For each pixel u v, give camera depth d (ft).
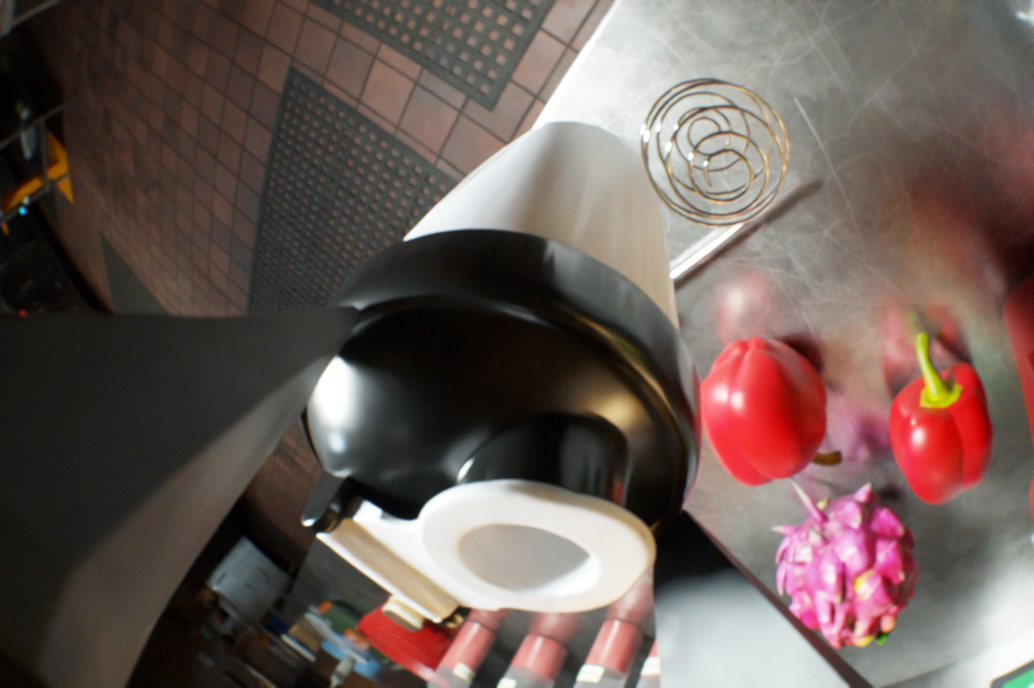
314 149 5.234
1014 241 0.636
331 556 3.287
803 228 0.862
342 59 4.431
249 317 0.171
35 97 8.235
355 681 15.631
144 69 5.680
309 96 4.852
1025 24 0.393
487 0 3.574
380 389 0.279
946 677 1.339
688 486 0.321
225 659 15.446
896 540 0.918
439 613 0.328
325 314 0.236
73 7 5.556
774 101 0.757
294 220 6.033
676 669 0.291
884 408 0.975
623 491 0.271
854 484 1.123
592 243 0.343
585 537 0.230
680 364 0.302
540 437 0.263
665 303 0.371
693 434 0.301
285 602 16.603
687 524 0.357
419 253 0.294
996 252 0.671
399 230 5.401
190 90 5.528
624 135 0.917
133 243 8.800
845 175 0.768
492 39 3.793
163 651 14.177
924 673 1.485
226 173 6.141
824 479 1.159
